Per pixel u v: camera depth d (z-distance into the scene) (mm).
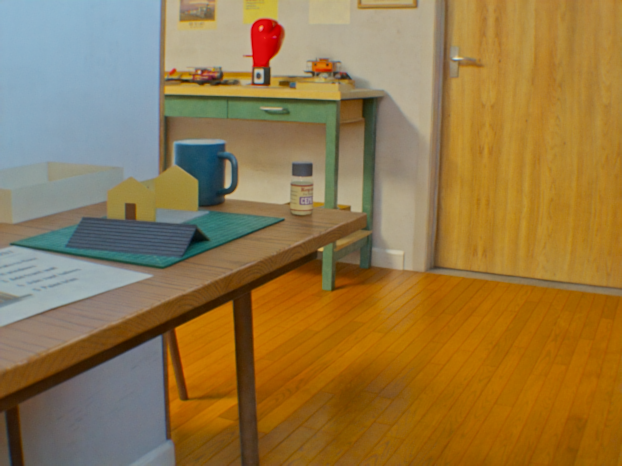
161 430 1834
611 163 3504
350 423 2193
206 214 1106
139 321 682
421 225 3818
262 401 2327
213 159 1167
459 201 3840
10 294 705
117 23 1541
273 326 3011
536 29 3544
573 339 2900
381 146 3844
